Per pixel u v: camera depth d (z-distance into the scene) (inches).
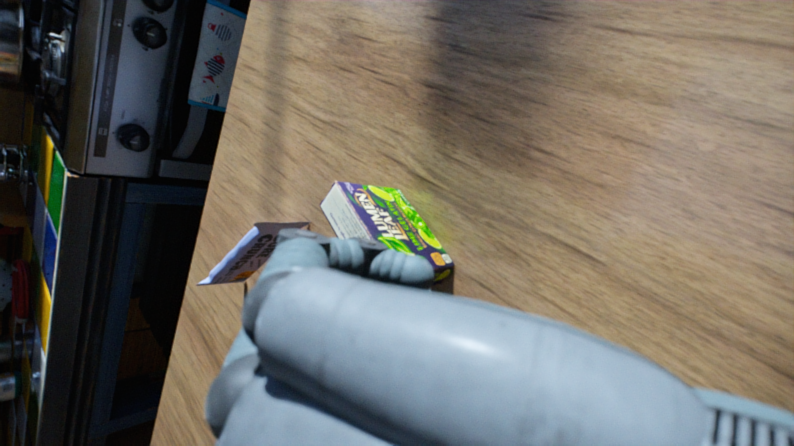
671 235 8.60
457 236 12.13
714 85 8.15
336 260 4.24
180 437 25.53
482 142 11.60
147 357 63.64
